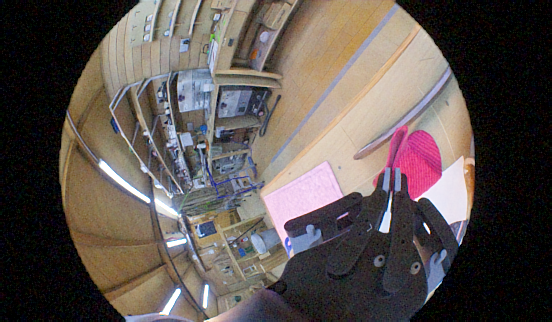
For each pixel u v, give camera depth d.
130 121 0.916
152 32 0.303
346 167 0.215
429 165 0.072
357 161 0.193
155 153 1.470
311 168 0.293
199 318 0.921
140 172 1.664
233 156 2.497
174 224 3.183
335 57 0.717
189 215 2.788
